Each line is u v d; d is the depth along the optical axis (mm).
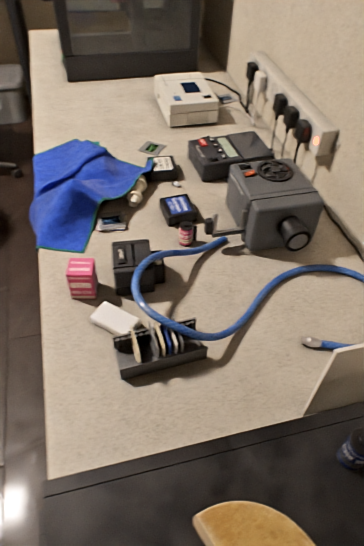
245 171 804
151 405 593
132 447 553
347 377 522
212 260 789
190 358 632
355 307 726
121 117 1139
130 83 1281
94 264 700
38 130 1078
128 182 887
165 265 776
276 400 605
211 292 736
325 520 378
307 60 910
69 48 1200
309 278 767
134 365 601
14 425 1357
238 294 736
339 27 788
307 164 979
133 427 571
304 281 762
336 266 774
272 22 1031
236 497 388
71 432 564
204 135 1092
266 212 732
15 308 1669
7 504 1204
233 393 610
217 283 751
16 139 2501
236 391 612
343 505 387
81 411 583
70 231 815
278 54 1028
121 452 548
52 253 786
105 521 371
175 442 560
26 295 1715
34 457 1293
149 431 568
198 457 411
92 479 394
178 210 845
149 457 409
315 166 947
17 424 1360
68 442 555
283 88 959
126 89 1252
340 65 804
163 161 961
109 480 394
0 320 1628
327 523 377
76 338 663
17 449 1307
